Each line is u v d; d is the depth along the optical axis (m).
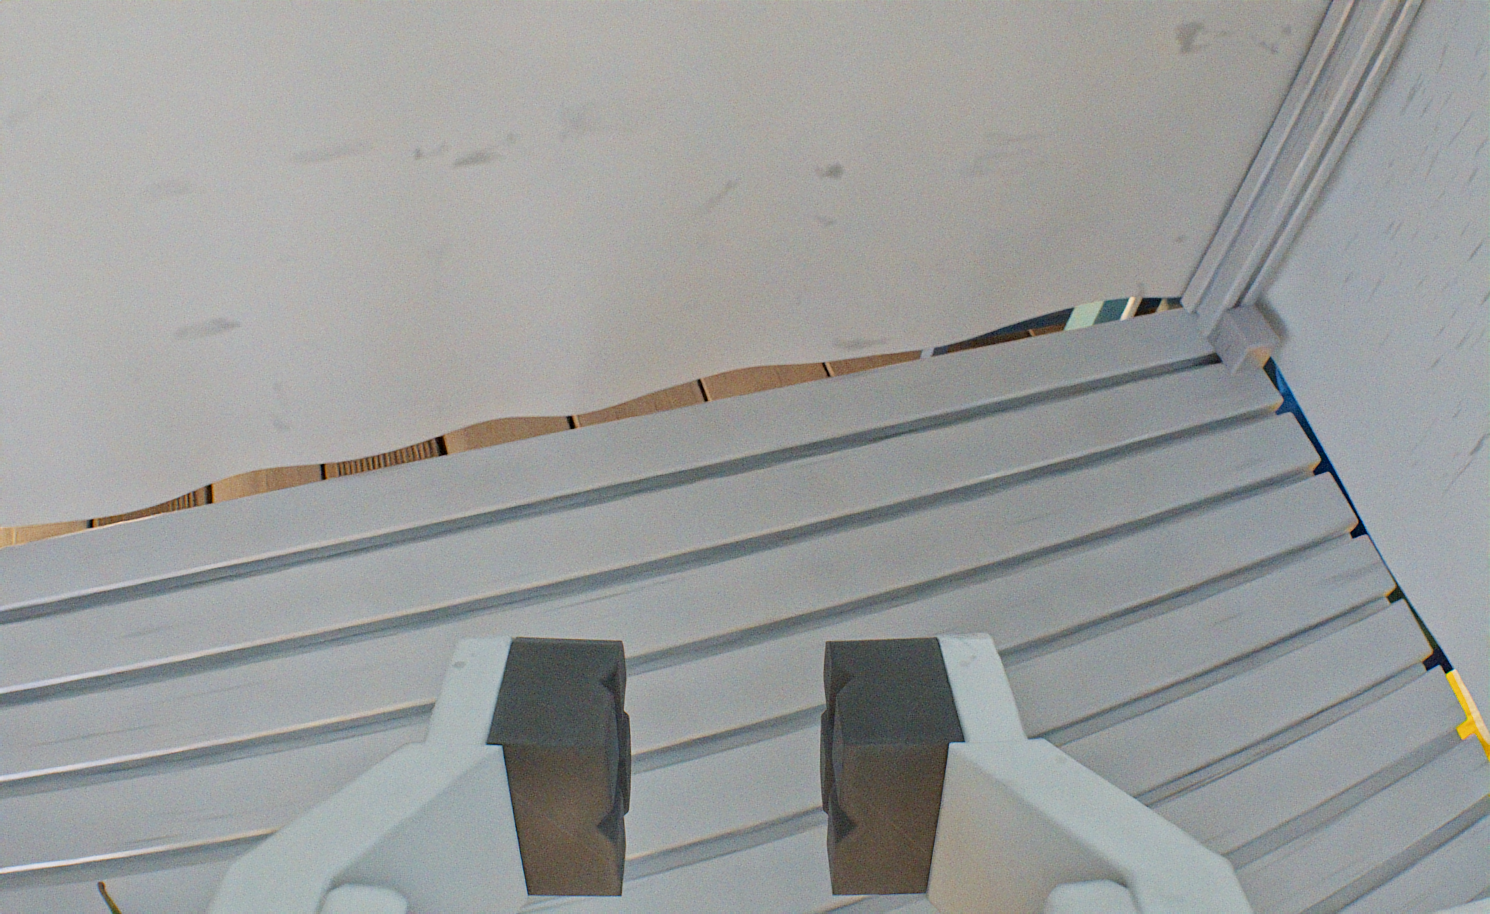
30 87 0.314
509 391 0.543
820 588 0.523
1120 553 0.552
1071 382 0.616
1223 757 0.493
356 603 0.489
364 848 0.071
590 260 0.481
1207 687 0.511
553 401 0.554
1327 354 0.597
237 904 0.065
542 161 0.432
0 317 0.380
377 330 0.471
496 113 0.409
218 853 0.422
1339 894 0.461
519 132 0.418
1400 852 0.463
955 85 0.469
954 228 0.543
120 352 0.423
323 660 0.471
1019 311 0.628
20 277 0.369
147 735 0.436
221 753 0.449
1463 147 0.468
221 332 0.444
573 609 0.502
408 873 0.076
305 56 0.352
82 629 0.459
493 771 0.084
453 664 0.093
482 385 0.534
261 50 0.344
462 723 0.086
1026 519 0.558
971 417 0.608
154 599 0.475
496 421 1.649
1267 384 0.634
